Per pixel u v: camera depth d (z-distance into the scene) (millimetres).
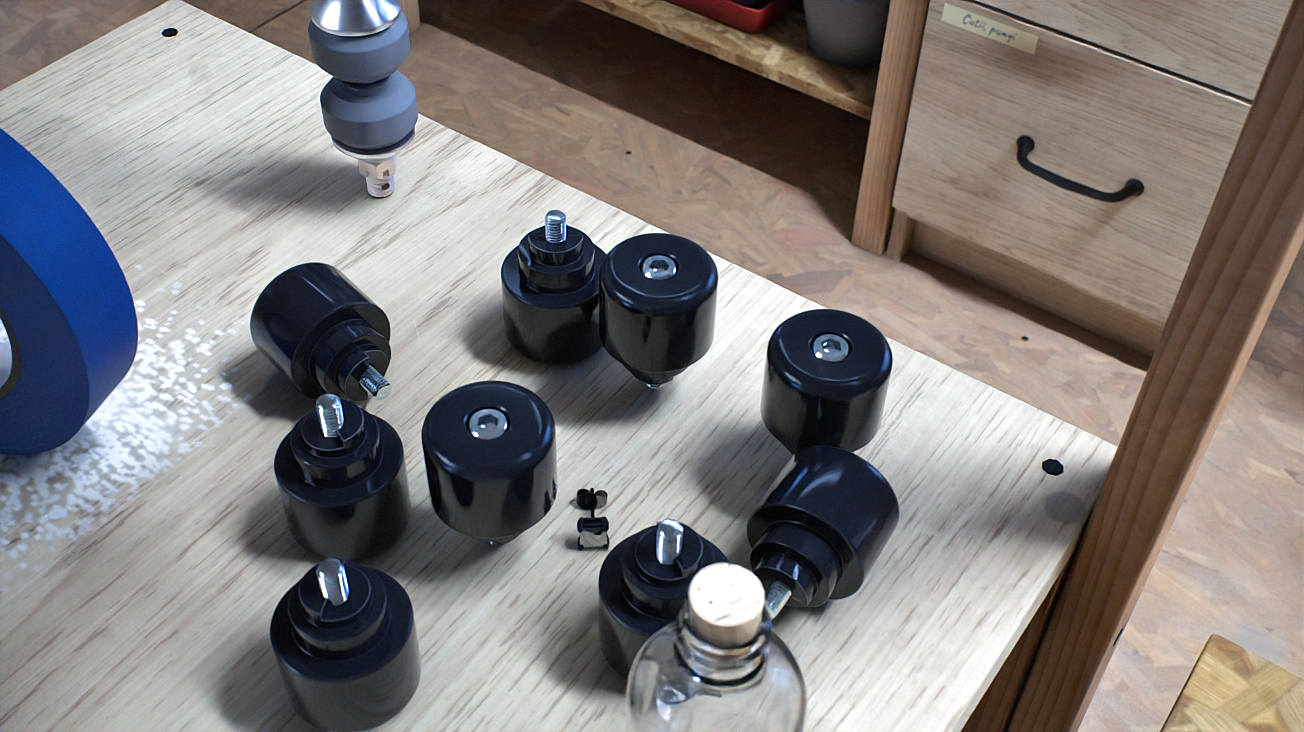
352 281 497
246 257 504
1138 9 1411
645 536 371
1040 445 451
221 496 428
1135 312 1650
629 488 434
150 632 394
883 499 395
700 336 433
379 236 514
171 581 406
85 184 531
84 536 416
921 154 1678
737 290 499
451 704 380
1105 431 1627
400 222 520
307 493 393
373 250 509
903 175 1712
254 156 545
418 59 2121
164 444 442
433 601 403
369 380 435
